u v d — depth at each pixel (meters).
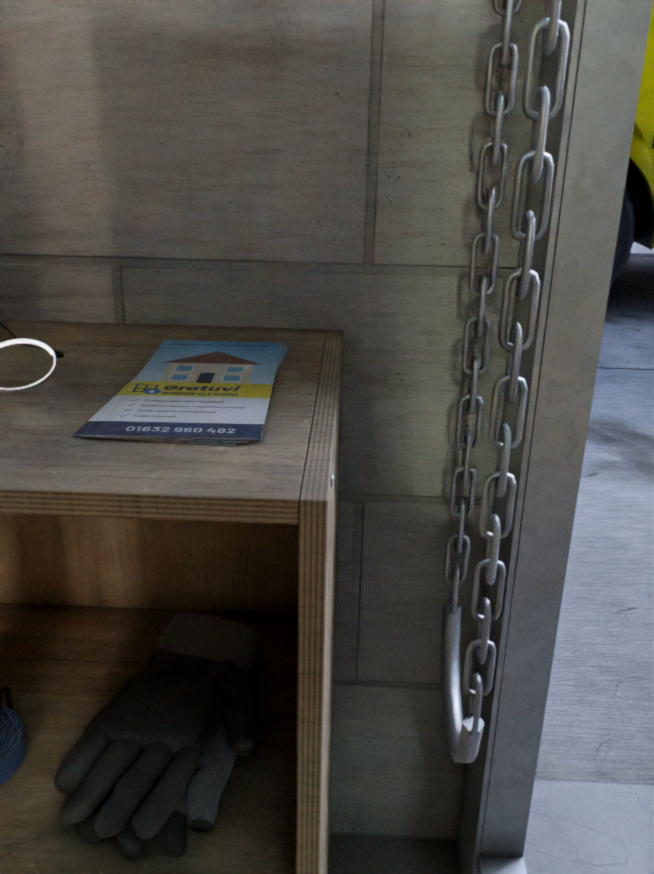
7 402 0.535
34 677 0.735
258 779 0.629
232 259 0.709
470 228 0.690
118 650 0.773
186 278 0.717
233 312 0.727
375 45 0.641
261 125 0.666
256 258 0.708
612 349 2.956
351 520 0.801
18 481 0.424
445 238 0.694
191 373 0.589
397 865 0.923
